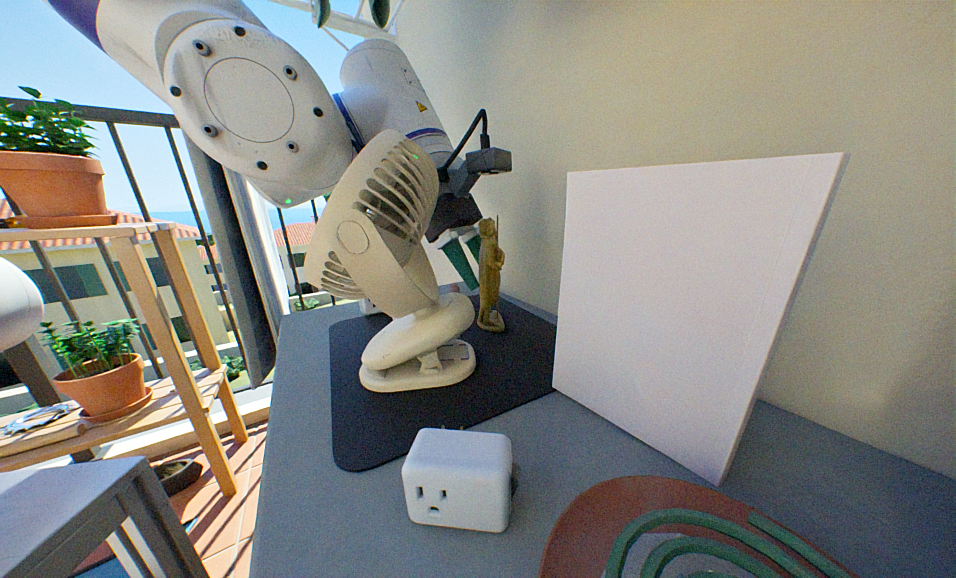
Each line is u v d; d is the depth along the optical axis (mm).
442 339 256
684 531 148
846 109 187
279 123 201
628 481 163
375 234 177
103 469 339
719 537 145
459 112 576
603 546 142
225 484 797
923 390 183
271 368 517
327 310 486
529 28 390
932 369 179
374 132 348
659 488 161
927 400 182
